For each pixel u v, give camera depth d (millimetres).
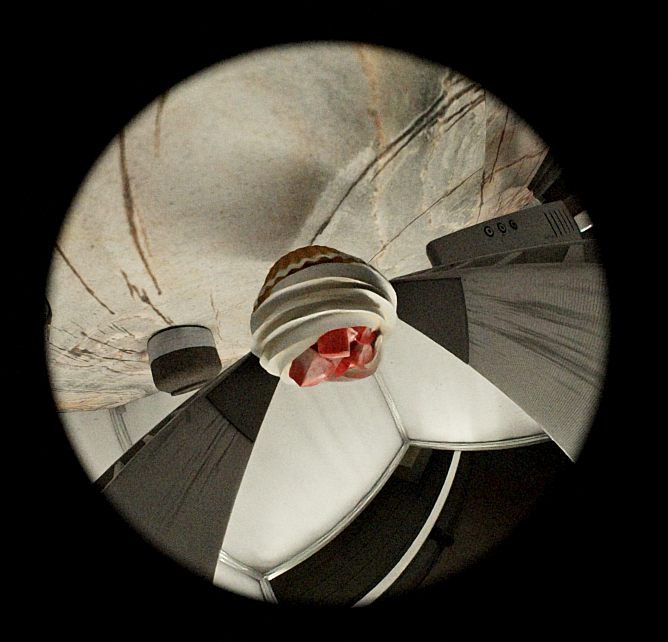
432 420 562
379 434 633
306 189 54
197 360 97
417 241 166
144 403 195
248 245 71
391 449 630
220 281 84
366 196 70
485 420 339
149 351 72
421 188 70
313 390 561
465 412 420
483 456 509
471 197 83
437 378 522
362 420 618
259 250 80
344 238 108
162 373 71
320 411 532
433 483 610
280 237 79
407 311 51
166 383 72
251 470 303
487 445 294
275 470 341
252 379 50
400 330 624
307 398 526
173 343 84
